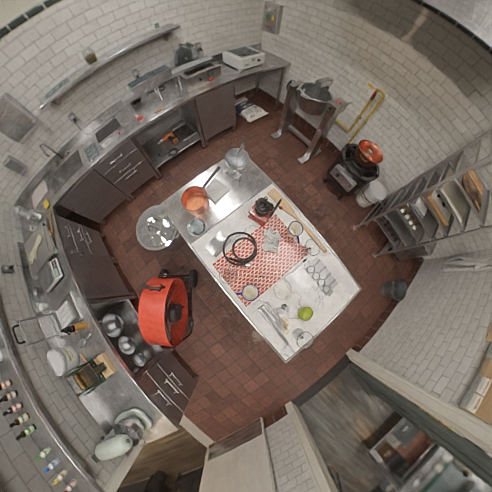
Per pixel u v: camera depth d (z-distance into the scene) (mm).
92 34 641
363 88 1235
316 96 1607
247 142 2326
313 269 1119
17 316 767
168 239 1546
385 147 1532
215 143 2320
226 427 1626
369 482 1281
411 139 1194
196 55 1400
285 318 1066
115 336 1501
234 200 1192
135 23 760
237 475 944
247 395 1727
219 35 1278
